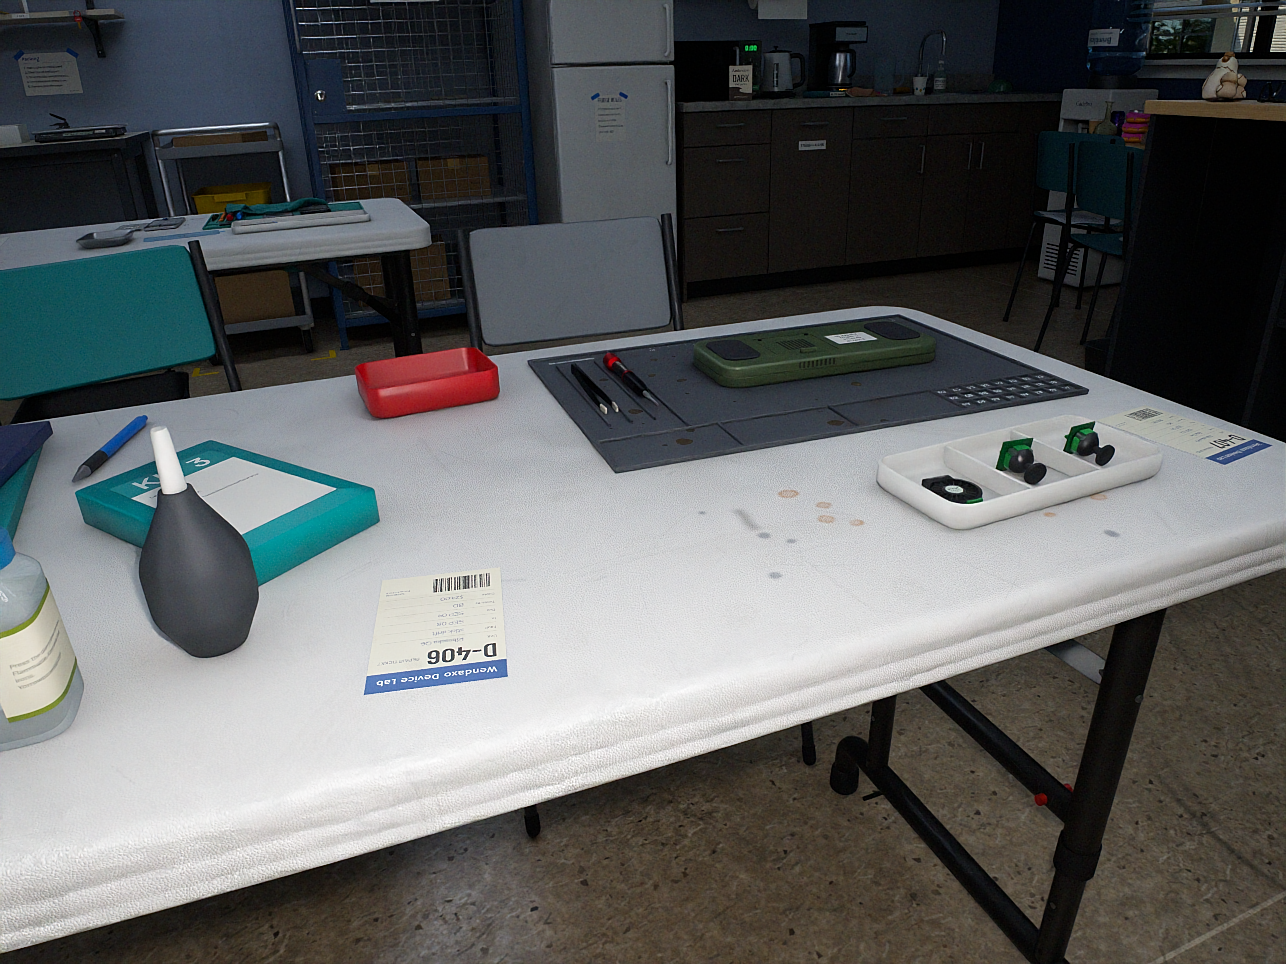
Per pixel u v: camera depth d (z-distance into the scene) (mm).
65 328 1347
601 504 608
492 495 626
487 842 1277
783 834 1275
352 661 450
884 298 4263
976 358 881
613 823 1305
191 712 414
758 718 447
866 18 4657
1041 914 1132
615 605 491
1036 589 496
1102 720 812
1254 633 1679
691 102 3902
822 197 4308
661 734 428
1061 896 910
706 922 1143
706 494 618
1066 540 543
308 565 541
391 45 3859
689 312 4104
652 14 3667
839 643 454
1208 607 1768
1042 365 864
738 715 441
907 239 4583
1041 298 4202
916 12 4747
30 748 392
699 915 1154
